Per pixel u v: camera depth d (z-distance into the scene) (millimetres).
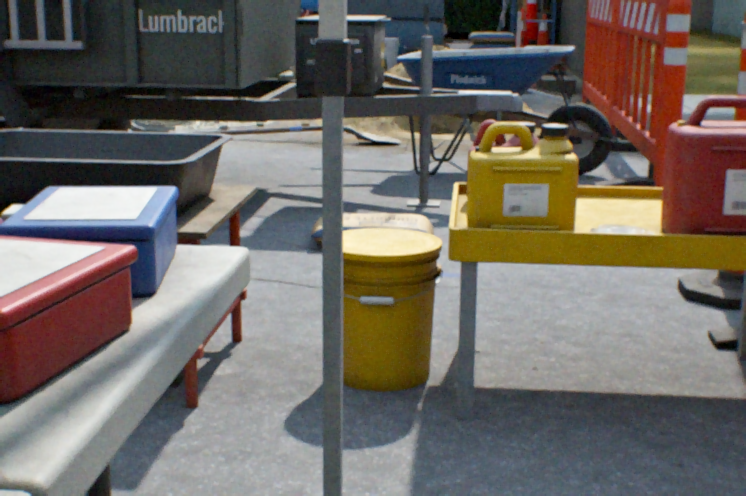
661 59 5342
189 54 4514
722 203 2480
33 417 733
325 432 1483
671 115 5029
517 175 2521
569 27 13806
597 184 5709
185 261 1150
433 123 7810
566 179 2529
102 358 850
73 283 816
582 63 11978
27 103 4855
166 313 968
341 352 1462
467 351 2608
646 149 5730
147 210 1058
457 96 5096
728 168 2458
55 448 684
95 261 861
